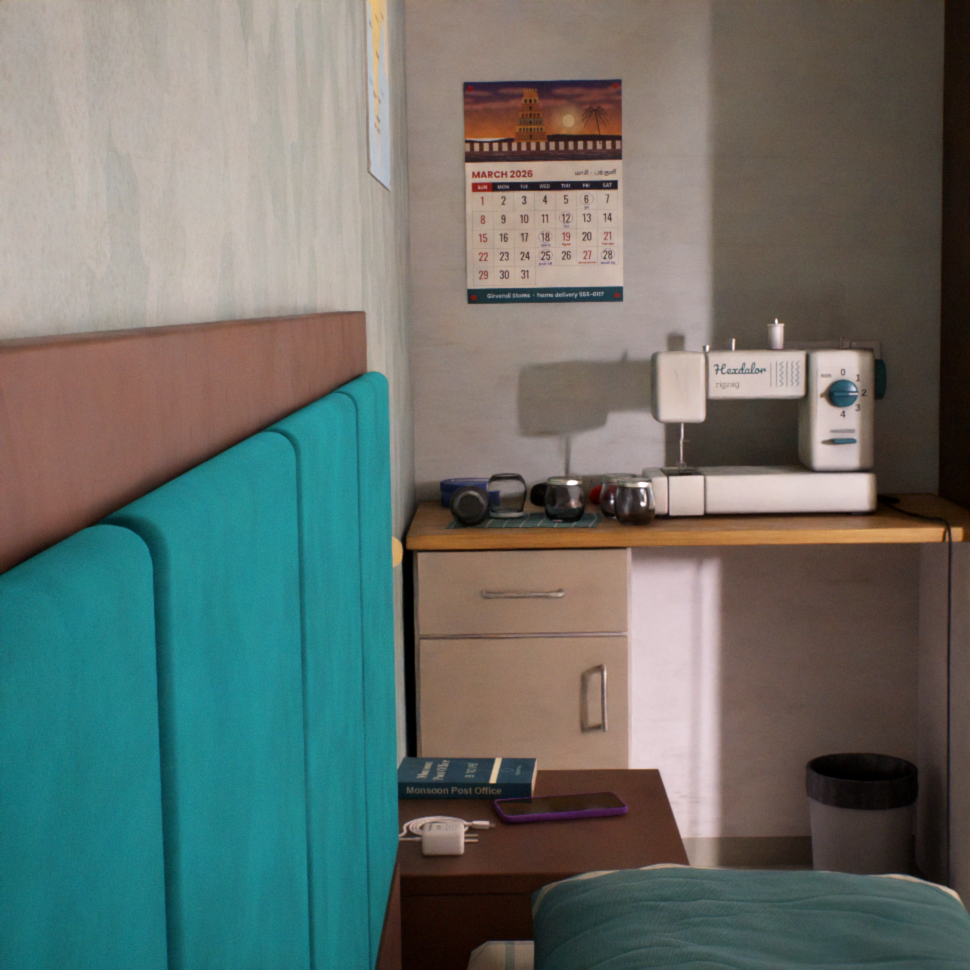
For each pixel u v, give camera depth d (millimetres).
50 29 677
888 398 3321
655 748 3386
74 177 711
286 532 904
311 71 1615
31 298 644
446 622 2884
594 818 2102
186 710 616
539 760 2908
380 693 1550
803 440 3085
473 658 2890
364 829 1359
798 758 3385
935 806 3244
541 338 3316
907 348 3310
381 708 1560
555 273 3299
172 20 930
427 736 2906
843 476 3005
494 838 2030
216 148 1068
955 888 3107
